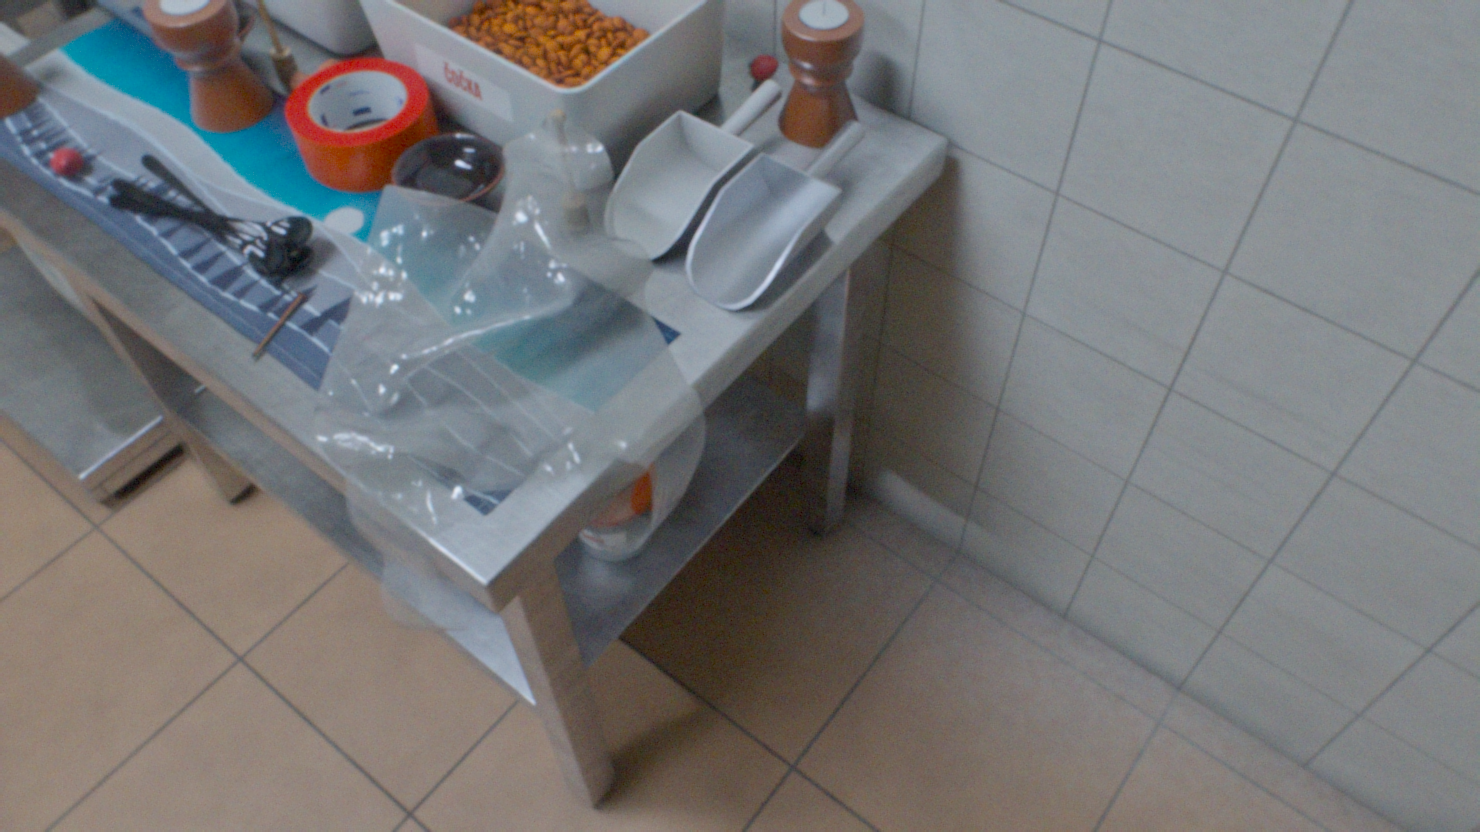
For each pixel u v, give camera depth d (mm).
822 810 1252
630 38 1024
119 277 888
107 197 940
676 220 915
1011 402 1183
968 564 1434
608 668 1354
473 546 740
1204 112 828
